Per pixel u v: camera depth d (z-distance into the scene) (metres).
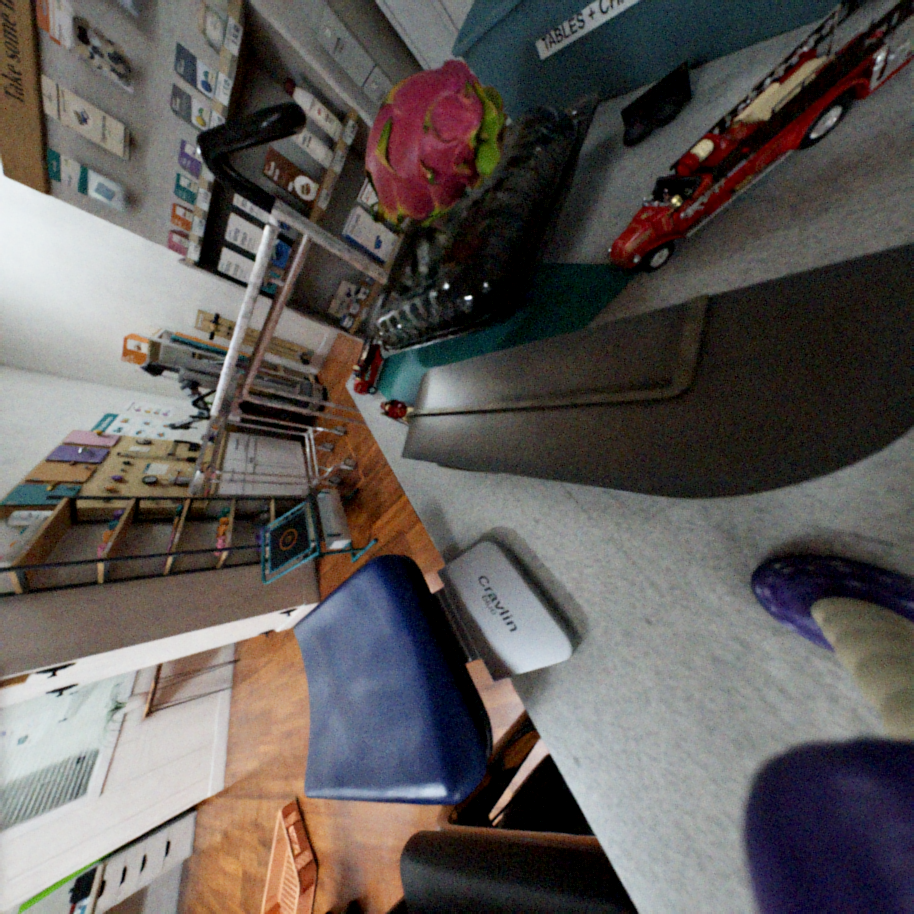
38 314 2.272
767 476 0.059
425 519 0.264
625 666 0.132
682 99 0.163
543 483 0.184
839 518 0.098
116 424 2.478
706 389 0.069
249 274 1.060
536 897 0.175
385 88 1.753
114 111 0.826
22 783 2.315
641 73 0.187
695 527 0.125
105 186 0.868
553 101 0.238
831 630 0.070
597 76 0.202
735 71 0.155
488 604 0.181
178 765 2.590
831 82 0.106
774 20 0.138
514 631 0.164
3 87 0.733
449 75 0.145
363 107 2.038
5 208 1.833
